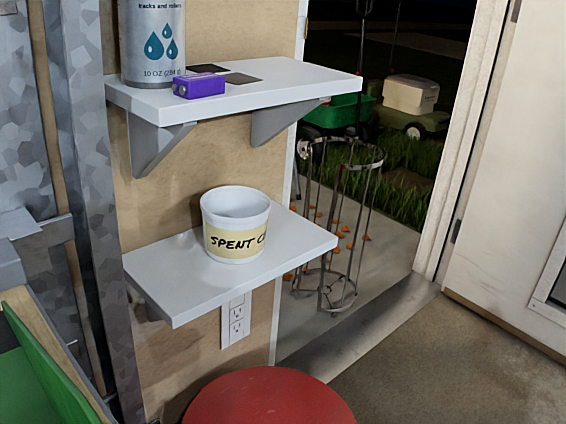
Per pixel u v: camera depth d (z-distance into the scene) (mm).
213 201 623
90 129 379
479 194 1433
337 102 2818
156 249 612
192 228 668
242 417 720
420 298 1629
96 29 345
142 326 677
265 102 462
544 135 1222
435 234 1666
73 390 136
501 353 1415
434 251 1676
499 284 1464
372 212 2206
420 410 1205
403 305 1587
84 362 558
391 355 1384
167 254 604
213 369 855
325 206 2223
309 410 744
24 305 268
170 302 520
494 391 1274
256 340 919
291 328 1458
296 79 515
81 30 337
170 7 403
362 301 1604
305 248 643
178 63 437
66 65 344
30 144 404
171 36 417
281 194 781
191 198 642
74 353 538
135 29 404
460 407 1219
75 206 455
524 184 1309
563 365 1375
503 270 1439
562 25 1097
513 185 1336
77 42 339
